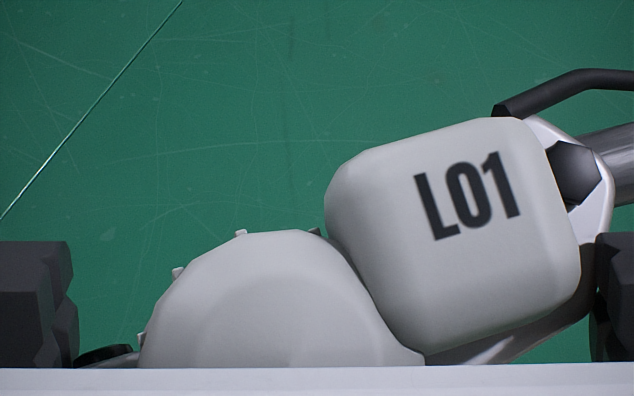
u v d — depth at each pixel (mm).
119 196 378
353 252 143
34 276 147
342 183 143
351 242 143
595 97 393
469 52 404
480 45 406
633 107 390
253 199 376
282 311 138
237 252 142
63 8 421
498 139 144
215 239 369
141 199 377
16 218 375
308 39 409
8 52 411
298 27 412
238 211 374
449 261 140
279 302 138
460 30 409
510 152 144
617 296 143
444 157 143
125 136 390
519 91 395
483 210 141
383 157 143
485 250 141
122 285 361
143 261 365
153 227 372
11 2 424
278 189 378
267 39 410
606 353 150
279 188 378
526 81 397
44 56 410
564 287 143
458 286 140
